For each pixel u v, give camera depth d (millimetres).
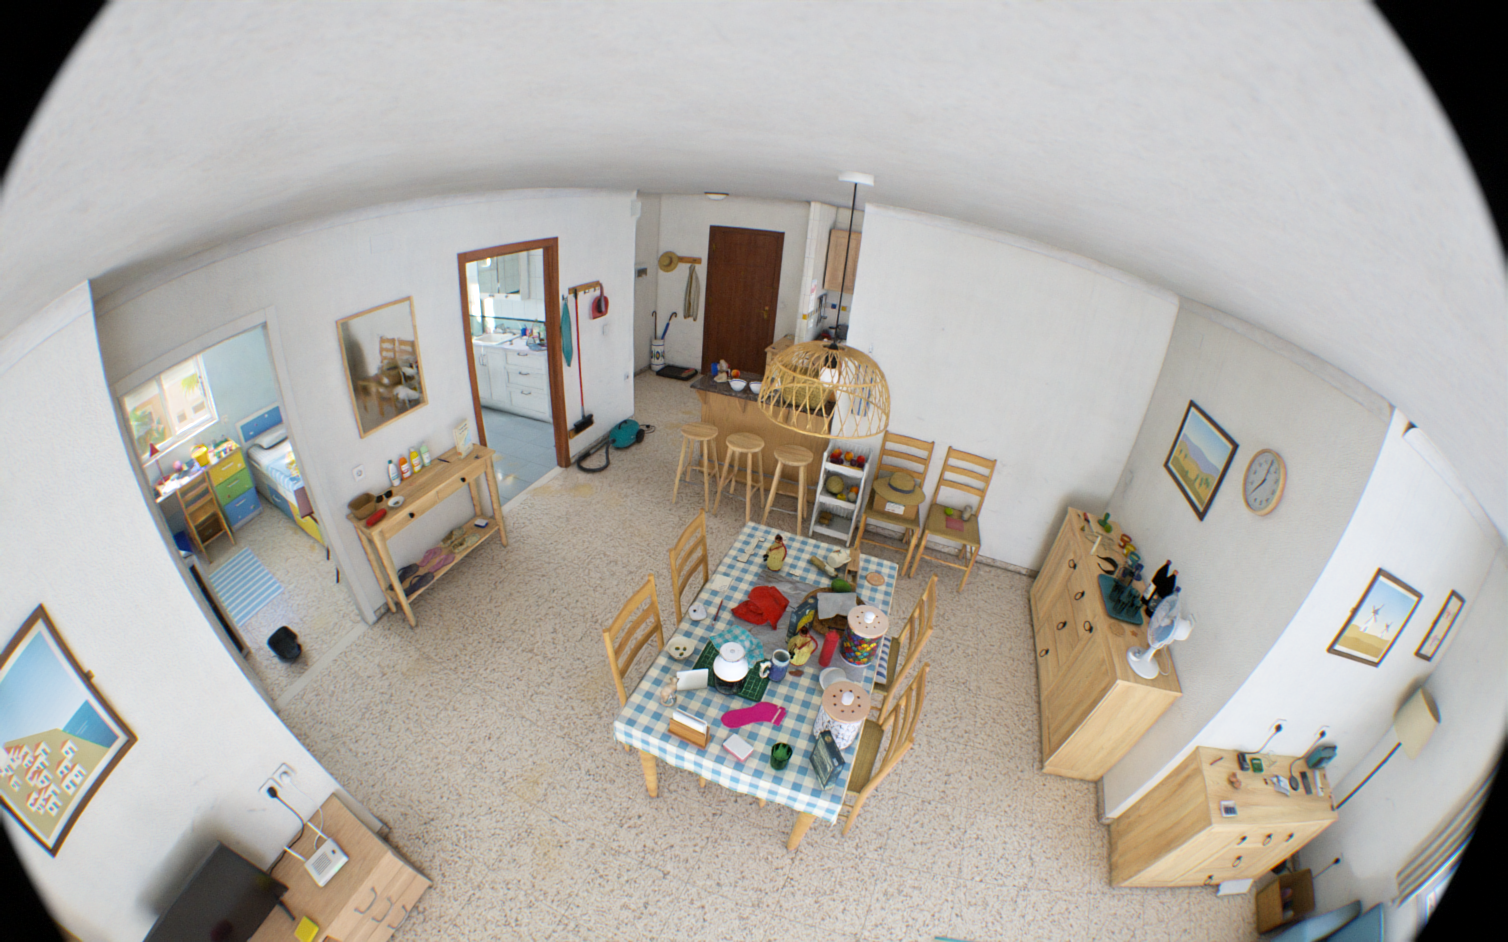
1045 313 2773
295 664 2274
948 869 1812
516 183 2131
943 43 211
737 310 6328
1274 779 1135
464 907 1460
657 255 6294
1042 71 202
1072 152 369
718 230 5845
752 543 2612
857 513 3982
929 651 3022
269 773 1051
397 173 882
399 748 2048
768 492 4485
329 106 252
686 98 473
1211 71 95
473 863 1653
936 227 2790
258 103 166
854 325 3335
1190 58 97
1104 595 2233
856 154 817
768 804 2129
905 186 1290
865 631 1868
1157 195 378
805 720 1746
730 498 4353
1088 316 2652
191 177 230
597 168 1550
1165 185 325
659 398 6128
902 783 2234
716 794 2157
